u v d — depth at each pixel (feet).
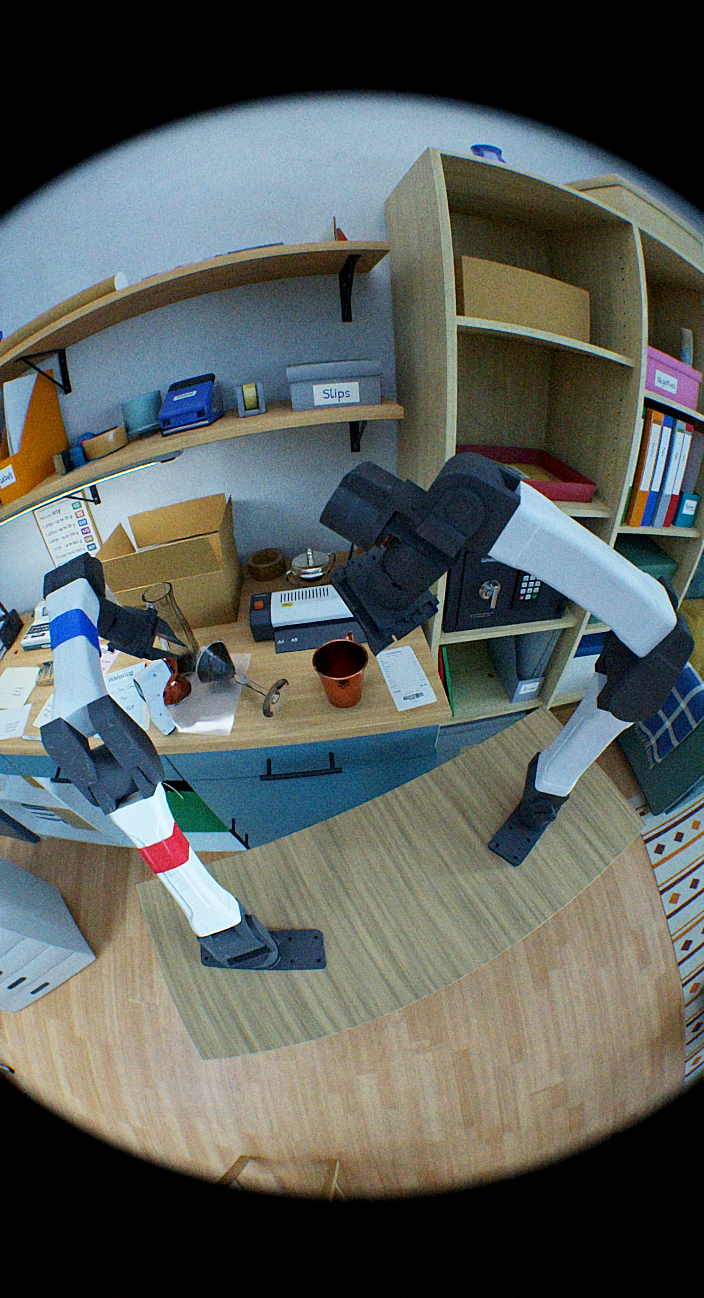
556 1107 1.074
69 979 2.474
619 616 0.918
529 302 1.441
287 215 1.449
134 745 1.056
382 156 0.938
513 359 2.475
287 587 3.365
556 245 1.444
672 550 3.020
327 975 1.385
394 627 1.355
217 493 3.204
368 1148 1.040
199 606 2.900
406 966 1.403
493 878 1.709
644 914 2.955
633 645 0.930
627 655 1.042
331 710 2.396
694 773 3.042
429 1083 1.893
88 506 2.964
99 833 4.050
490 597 2.803
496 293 1.413
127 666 2.769
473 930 1.509
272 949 1.287
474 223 1.486
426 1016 2.644
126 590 2.677
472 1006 2.661
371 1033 2.526
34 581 3.361
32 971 1.925
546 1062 1.782
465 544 0.959
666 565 2.887
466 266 1.284
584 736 1.281
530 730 2.375
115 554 2.777
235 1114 1.410
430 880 1.749
